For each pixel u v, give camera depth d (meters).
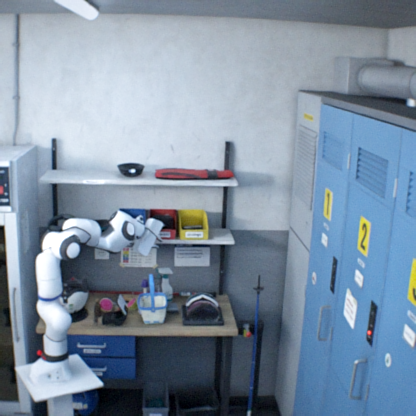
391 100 2.804
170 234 3.230
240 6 2.561
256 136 3.418
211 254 3.577
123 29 3.206
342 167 2.457
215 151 3.422
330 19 2.972
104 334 3.075
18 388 3.091
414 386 1.684
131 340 3.109
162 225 3.146
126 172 3.137
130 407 3.512
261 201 3.518
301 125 3.283
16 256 2.903
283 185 3.504
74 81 3.257
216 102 3.351
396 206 1.878
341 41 3.314
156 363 3.734
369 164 2.167
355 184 2.290
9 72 3.212
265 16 3.050
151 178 3.177
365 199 2.174
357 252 2.253
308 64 3.335
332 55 3.331
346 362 2.335
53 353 2.709
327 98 2.686
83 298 3.134
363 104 2.327
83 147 3.355
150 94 3.310
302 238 3.217
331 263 2.594
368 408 2.056
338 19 2.934
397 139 1.871
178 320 3.222
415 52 2.957
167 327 3.131
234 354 3.761
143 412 3.433
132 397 3.624
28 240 3.130
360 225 2.221
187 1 2.427
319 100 2.896
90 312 3.268
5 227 2.862
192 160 3.424
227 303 3.476
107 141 3.358
